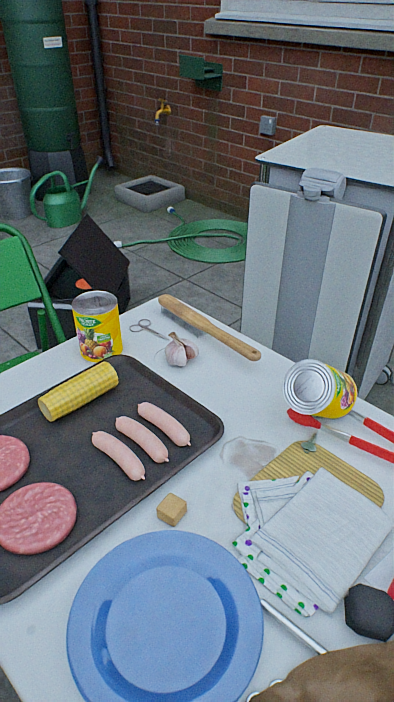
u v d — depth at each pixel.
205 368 0.841
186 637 0.493
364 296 1.211
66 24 3.288
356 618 0.487
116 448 0.663
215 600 0.522
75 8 3.284
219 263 2.690
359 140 1.430
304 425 0.730
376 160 1.275
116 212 3.259
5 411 0.756
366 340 1.379
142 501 0.628
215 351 0.879
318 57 2.365
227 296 2.414
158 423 0.710
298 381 0.674
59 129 3.132
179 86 3.064
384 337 1.564
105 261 2.050
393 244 1.196
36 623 0.509
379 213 1.084
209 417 0.728
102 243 2.096
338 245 1.179
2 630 0.504
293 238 1.222
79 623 0.492
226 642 0.487
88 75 3.553
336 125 2.450
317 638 0.499
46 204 2.972
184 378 0.820
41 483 0.626
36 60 2.876
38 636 0.499
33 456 0.682
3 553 0.568
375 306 1.309
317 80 2.419
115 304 0.814
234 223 3.094
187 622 0.504
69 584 0.542
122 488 0.640
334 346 1.338
